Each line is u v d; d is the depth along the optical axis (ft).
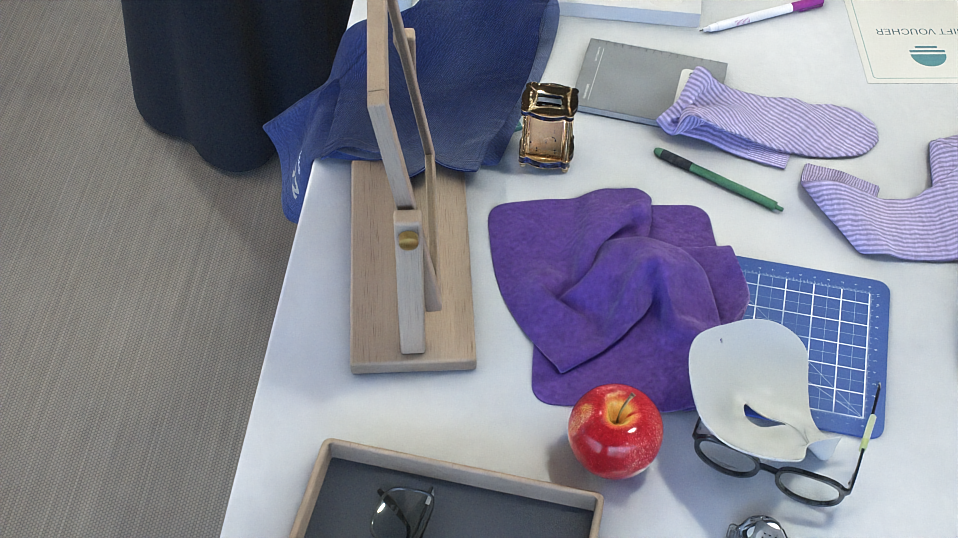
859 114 4.667
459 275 4.142
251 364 7.003
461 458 3.807
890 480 3.782
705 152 4.565
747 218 4.383
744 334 3.923
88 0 8.772
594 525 3.578
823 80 4.794
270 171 7.853
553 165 4.462
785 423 3.750
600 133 4.614
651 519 3.695
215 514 6.458
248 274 7.374
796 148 4.546
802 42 4.918
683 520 3.695
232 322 7.170
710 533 3.671
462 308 4.063
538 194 4.435
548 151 4.478
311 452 3.812
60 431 6.734
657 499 3.734
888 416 3.915
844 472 3.796
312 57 7.476
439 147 4.485
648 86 4.715
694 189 4.459
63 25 8.617
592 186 4.461
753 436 3.716
